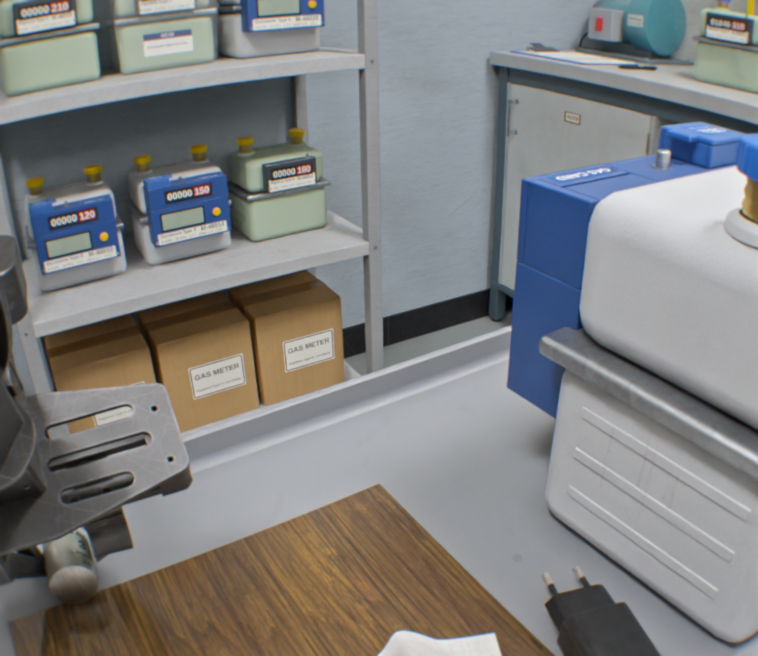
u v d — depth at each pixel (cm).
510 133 198.1
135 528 37.8
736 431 26.1
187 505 39.7
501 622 31.8
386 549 36.4
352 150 188.3
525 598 33.3
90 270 136.9
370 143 143.5
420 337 227.2
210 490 40.9
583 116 174.0
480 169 213.6
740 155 24.1
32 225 122.8
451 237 219.0
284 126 175.1
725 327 25.3
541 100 186.0
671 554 30.4
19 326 120.3
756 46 138.1
